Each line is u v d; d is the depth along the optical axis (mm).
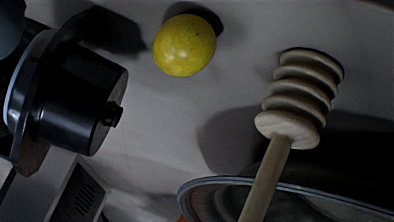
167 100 308
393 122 235
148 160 403
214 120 304
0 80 318
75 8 266
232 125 300
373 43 199
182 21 220
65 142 247
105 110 243
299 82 213
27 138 243
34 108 236
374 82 218
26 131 238
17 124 234
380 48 200
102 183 497
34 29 292
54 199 448
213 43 222
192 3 224
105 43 282
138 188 473
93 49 284
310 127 209
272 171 211
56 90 239
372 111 235
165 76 285
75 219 472
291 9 202
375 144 256
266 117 213
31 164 264
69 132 242
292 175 257
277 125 212
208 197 313
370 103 231
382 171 247
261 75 247
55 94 239
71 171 457
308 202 342
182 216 441
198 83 277
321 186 244
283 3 201
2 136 310
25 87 236
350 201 223
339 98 237
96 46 289
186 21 220
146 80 298
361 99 231
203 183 273
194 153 356
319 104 214
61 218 458
